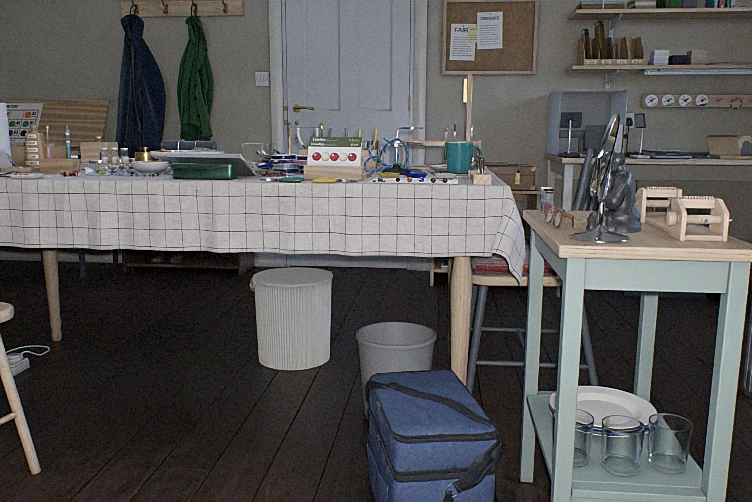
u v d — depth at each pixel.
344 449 1.864
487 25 3.923
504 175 3.661
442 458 1.359
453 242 1.725
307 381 2.365
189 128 4.105
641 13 3.641
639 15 3.705
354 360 2.581
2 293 3.595
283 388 2.300
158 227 1.787
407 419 1.395
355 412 2.107
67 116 4.191
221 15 4.070
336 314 3.220
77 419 2.048
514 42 3.926
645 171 3.923
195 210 1.777
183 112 4.032
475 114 4.036
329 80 4.103
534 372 1.638
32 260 4.483
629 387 2.321
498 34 3.926
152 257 4.146
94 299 3.480
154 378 2.385
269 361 2.489
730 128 3.903
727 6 3.591
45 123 4.189
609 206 1.274
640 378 1.614
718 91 3.874
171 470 1.746
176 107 4.215
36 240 1.821
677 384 2.352
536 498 1.620
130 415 2.077
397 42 4.009
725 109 3.888
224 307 3.335
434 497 1.374
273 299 2.424
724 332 1.137
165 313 3.224
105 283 3.839
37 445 1.880
